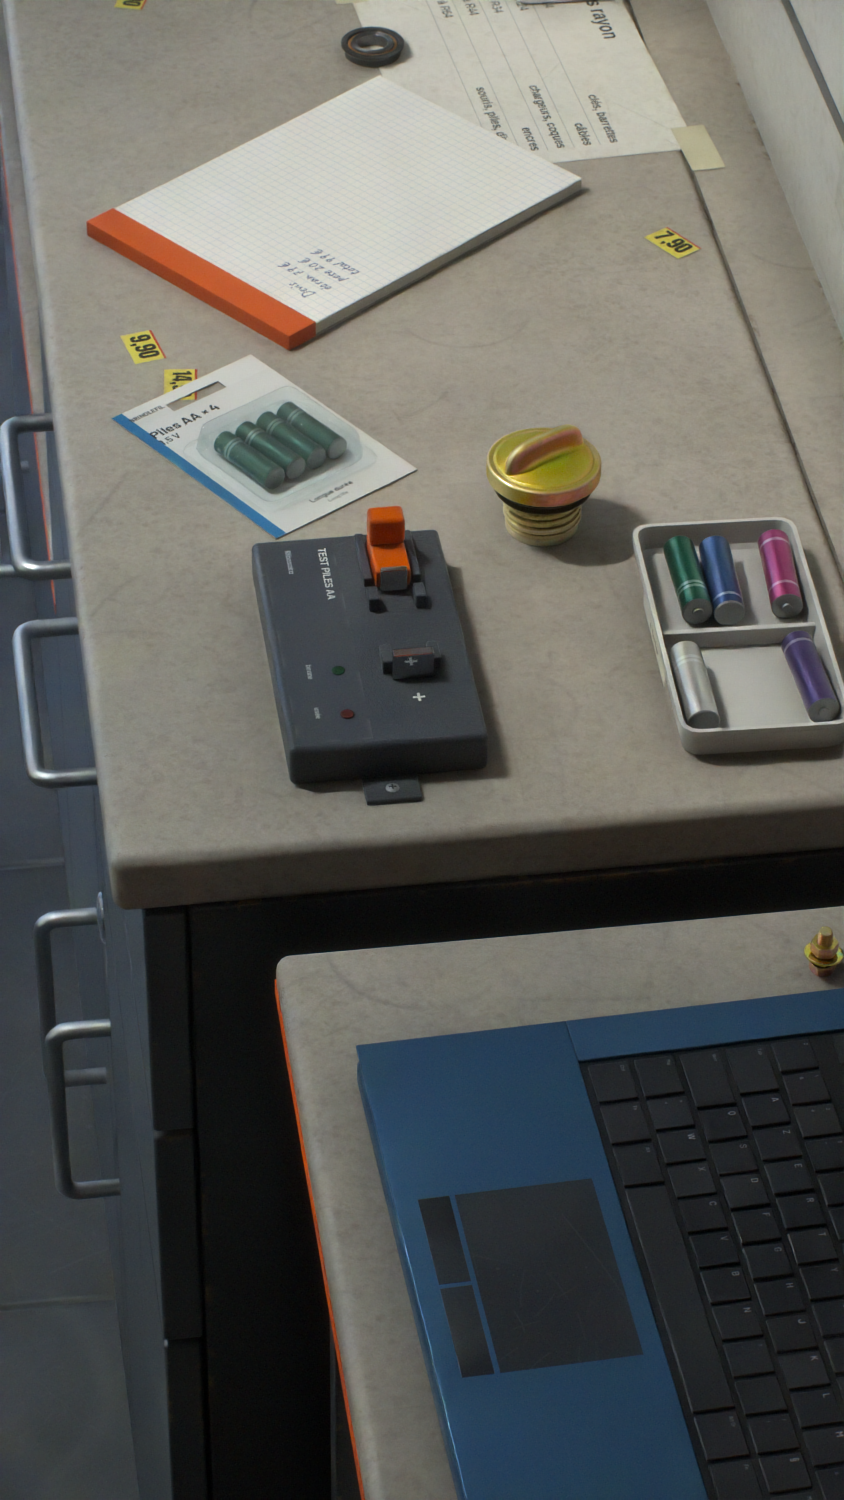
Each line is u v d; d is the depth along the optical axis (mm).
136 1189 2034
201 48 2187
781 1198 1498
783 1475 1394
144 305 1989
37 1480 2558
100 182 2078
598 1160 1513
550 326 1978
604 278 2012
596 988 1610
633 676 1766
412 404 1925
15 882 3006
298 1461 1926
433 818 1690
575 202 2068
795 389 1939
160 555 1830
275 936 1705
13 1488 2553
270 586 1780
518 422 1914
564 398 1930
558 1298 1458
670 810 1696
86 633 1787
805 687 1736
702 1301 1458
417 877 1695
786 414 1922
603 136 2118
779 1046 1562
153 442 1897
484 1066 1551
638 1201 1497
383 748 1698
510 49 2188
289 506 1858
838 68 1933
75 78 2161
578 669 1769
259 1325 1860
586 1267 1470
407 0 2230
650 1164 1512
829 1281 1466
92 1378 2626
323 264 2005
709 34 2205
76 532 1844
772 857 1719
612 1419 1413
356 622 1761
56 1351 2644
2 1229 2730
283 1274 1840
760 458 1894
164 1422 1937
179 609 1799
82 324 1976
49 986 2312
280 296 1982
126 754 1720
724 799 1702
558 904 1716
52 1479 2559
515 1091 1541
